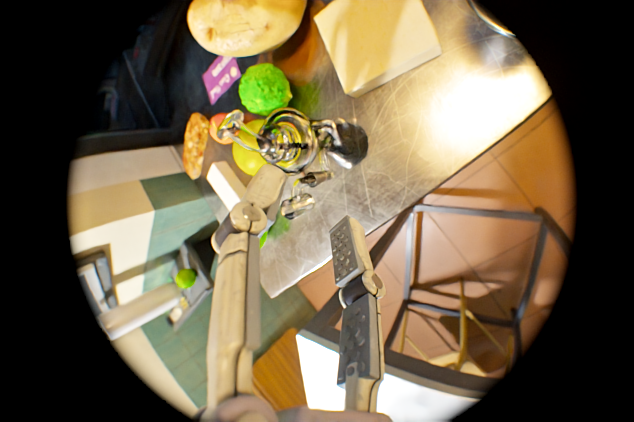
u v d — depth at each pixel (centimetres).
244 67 29.9
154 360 96.9
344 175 26.0
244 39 20.0
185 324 117.5
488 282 103.7
